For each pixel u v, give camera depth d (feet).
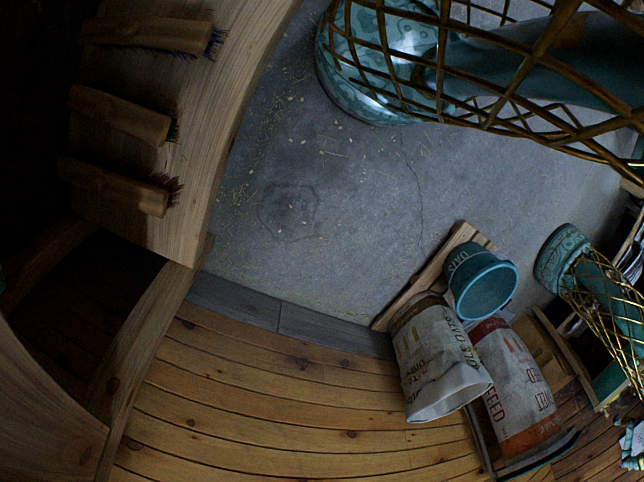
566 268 2.339
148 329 1.447
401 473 1.798
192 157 1.553
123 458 0.950
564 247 2.434
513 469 1.441
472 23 1.332
